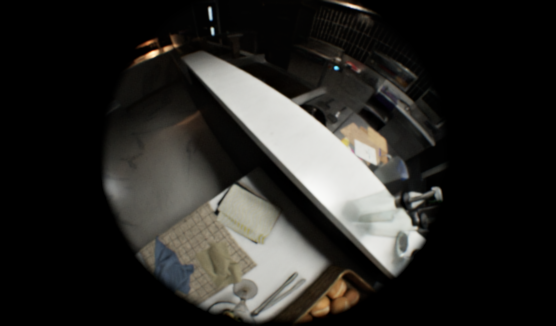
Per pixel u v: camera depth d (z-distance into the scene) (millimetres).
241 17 2947
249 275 302
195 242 330
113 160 1121
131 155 1248
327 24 1684
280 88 877
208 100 670
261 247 366
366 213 235
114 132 1381
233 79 454
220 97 381
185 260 284
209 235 356
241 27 3292
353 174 288
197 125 1700
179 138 1541
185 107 1888
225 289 258
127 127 1494
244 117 341
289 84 930
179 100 1986
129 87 1464
